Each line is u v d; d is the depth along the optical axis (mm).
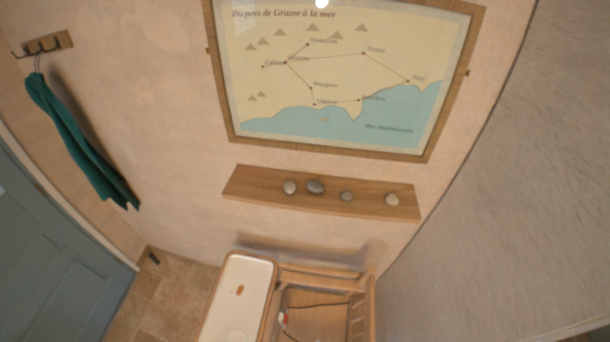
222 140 648
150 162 795
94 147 823
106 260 1132
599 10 162
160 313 1200
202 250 1315
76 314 846
